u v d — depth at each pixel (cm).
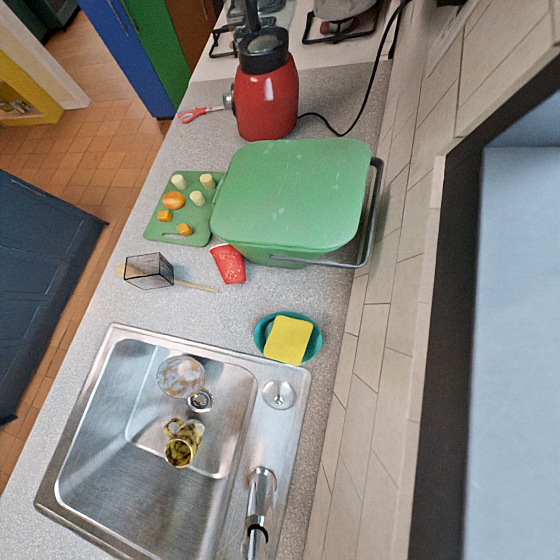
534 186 15.9
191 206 49.8
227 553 31.3
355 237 40.6
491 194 16.3
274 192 24.4
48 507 38.5
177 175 49.1
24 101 238.4
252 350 38.8
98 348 45.4
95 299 49.6
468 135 19.6
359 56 54.0
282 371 36.6
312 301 39.0
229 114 57.2
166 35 128.6
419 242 21.5
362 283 33.9
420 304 19.1
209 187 49.1
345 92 50.9
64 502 38.6
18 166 229.0
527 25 15.3
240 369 54.0
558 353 13.0
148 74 154.4
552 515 11.3
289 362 30.5
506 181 16.4
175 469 49.1
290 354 30.7
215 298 43.2
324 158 24.2
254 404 36.1
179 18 119.5
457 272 16.8
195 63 141.6
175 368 56.2
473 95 19.1
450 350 15.6
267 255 31.6
